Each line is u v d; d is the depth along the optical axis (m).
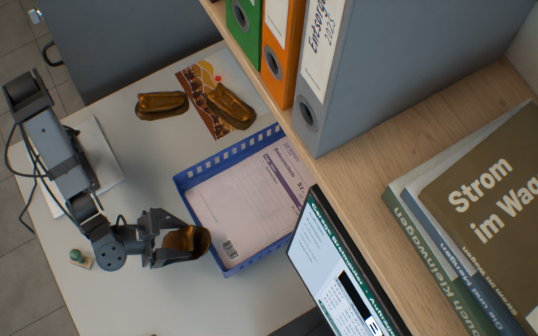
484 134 0.549
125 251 1.032
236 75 1.528
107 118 1.466
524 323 0.464
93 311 1.268
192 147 1.440
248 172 1.341
